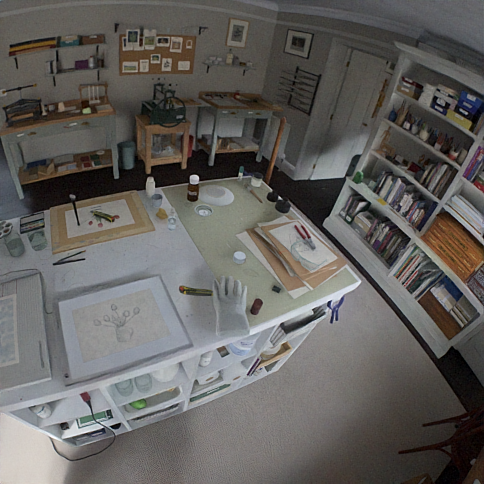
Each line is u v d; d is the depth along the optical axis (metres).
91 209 1.317
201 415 1.569
